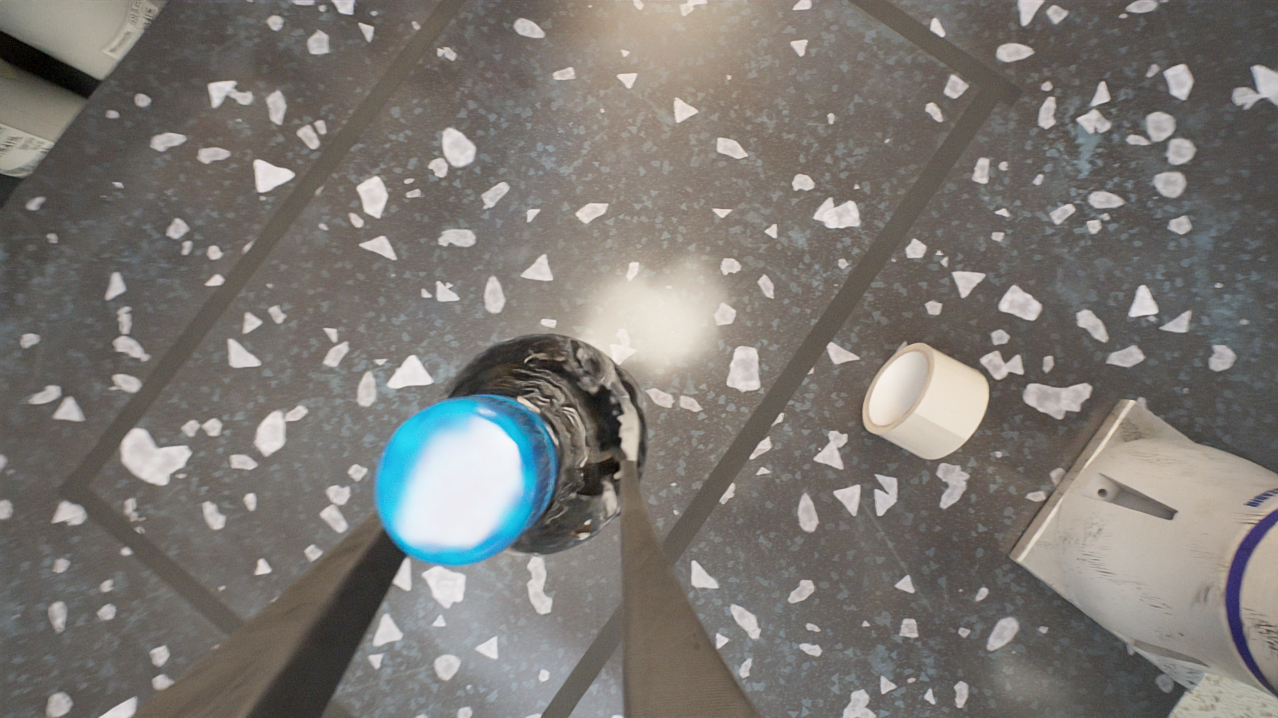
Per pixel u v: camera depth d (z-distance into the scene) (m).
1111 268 0.453
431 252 0.477
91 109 0.499
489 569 0.457
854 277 0.461
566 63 0.484
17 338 0.488
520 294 0.472
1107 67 0.464
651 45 0.482
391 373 0.472
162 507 0.472
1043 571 0.426
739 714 0.059
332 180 0.485
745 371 0.459
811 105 0.472
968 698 0.435
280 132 0.490
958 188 0.462
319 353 0.475
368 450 0.468
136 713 0.060
